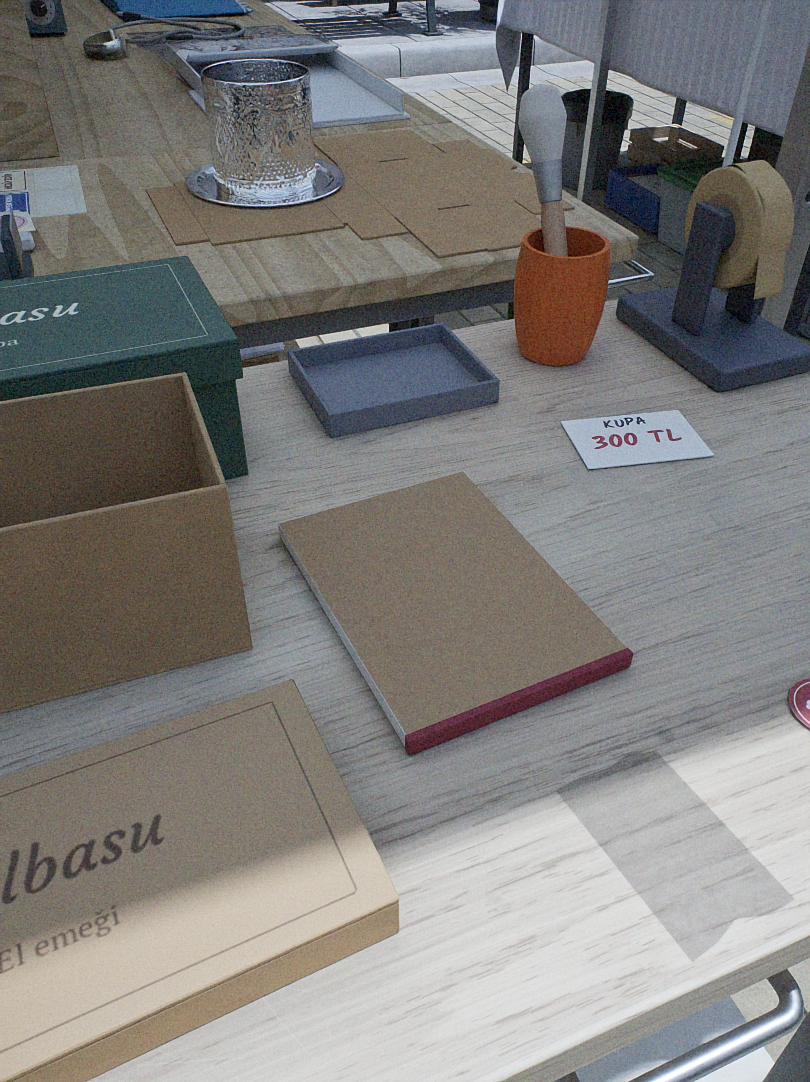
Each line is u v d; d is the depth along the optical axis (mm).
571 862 305
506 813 320
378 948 282
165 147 939
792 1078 660
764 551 436
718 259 548
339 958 277
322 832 289
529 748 342
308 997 270
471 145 951
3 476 388
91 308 450
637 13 2397
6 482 390
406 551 418
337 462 491
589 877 301
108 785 302
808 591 413
